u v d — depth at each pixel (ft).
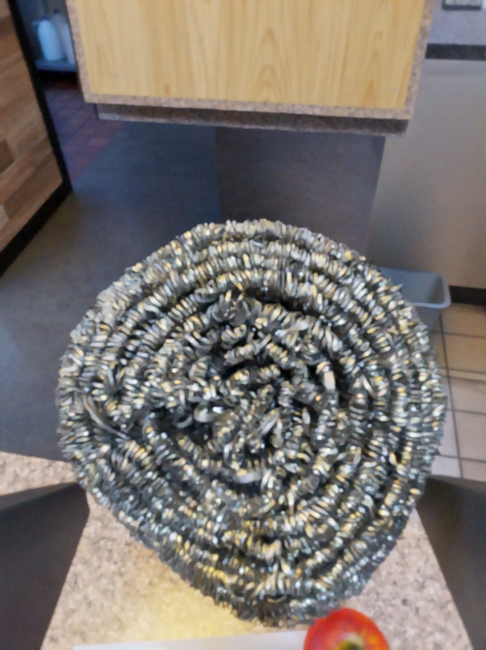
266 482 0.324
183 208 9.270
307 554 0.338
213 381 0.331
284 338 0.331
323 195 4.070
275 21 3.155
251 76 3.382
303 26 3.145
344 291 0.337
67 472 1.597
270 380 0.353
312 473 0.322
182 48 3.350
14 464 1.621
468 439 5.671
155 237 8.620
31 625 0.305
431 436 0.357
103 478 0.342
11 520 0.282
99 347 0.340
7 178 7.809
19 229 8.255
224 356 0.340
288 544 0.317
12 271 8.015
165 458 0.342
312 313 0.346
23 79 7.905
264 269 0.344
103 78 3.567
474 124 5.489
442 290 6.013
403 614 1.292
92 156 10.832
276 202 4.196
